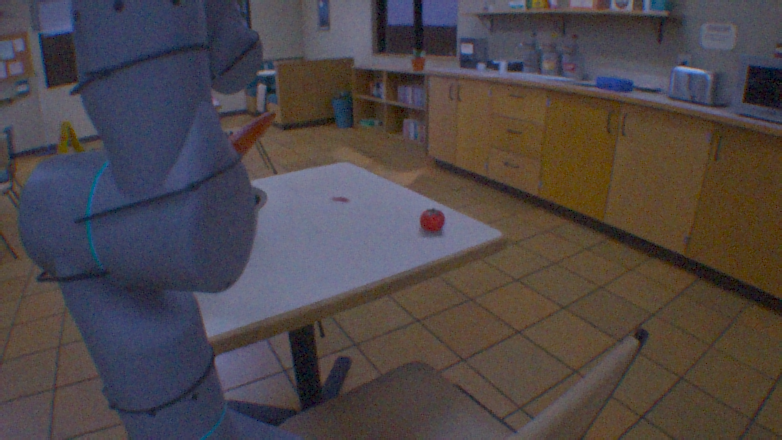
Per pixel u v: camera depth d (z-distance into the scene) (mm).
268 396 1487
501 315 1907
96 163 315
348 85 6035
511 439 372
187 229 286
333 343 1765
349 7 5728
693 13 2160
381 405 889
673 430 1222
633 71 2643
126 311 353
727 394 1320
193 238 290
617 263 2284
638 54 2573
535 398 1440
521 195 3209
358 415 864
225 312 696
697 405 1301
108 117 266
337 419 854
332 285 771
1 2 4715
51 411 1325
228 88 571
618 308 1896
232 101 7155
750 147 1669
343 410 876
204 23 299
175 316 384
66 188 304
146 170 283
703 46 2169
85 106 273
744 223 1767
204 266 303
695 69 1969
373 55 5456
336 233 972
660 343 1639
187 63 282
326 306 723
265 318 681
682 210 2062
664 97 2205
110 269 311
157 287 327
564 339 1725
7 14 4810
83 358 1620
